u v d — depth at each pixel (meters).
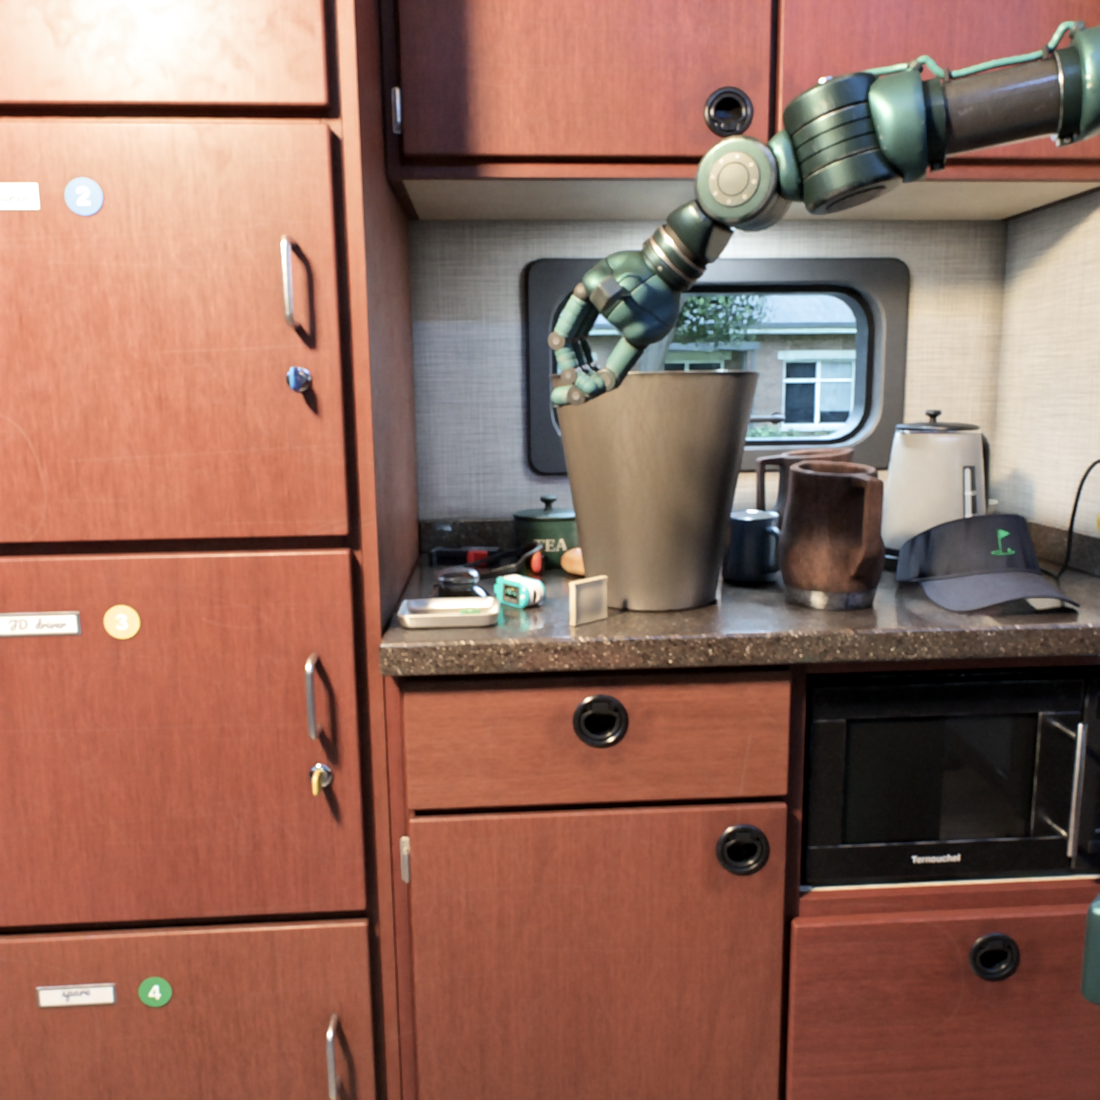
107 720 1.035
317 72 0.940
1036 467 1.511
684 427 1.092
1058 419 1.448
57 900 1.065
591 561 1.179
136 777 1.047
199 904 1.077
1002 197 1.380
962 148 0.726
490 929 1.106
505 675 1.068
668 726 1.079
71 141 0.936
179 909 1.076
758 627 1.066
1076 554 1.379
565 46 1.175
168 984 1.089
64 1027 1.091
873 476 1.130
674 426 1.091
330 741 1.055
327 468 1.005
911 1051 1.170
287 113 0.964
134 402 0.981
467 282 1.535
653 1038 1.143
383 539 1.096
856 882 1.185
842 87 0.720
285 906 1.084
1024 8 1.204
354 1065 1.123
